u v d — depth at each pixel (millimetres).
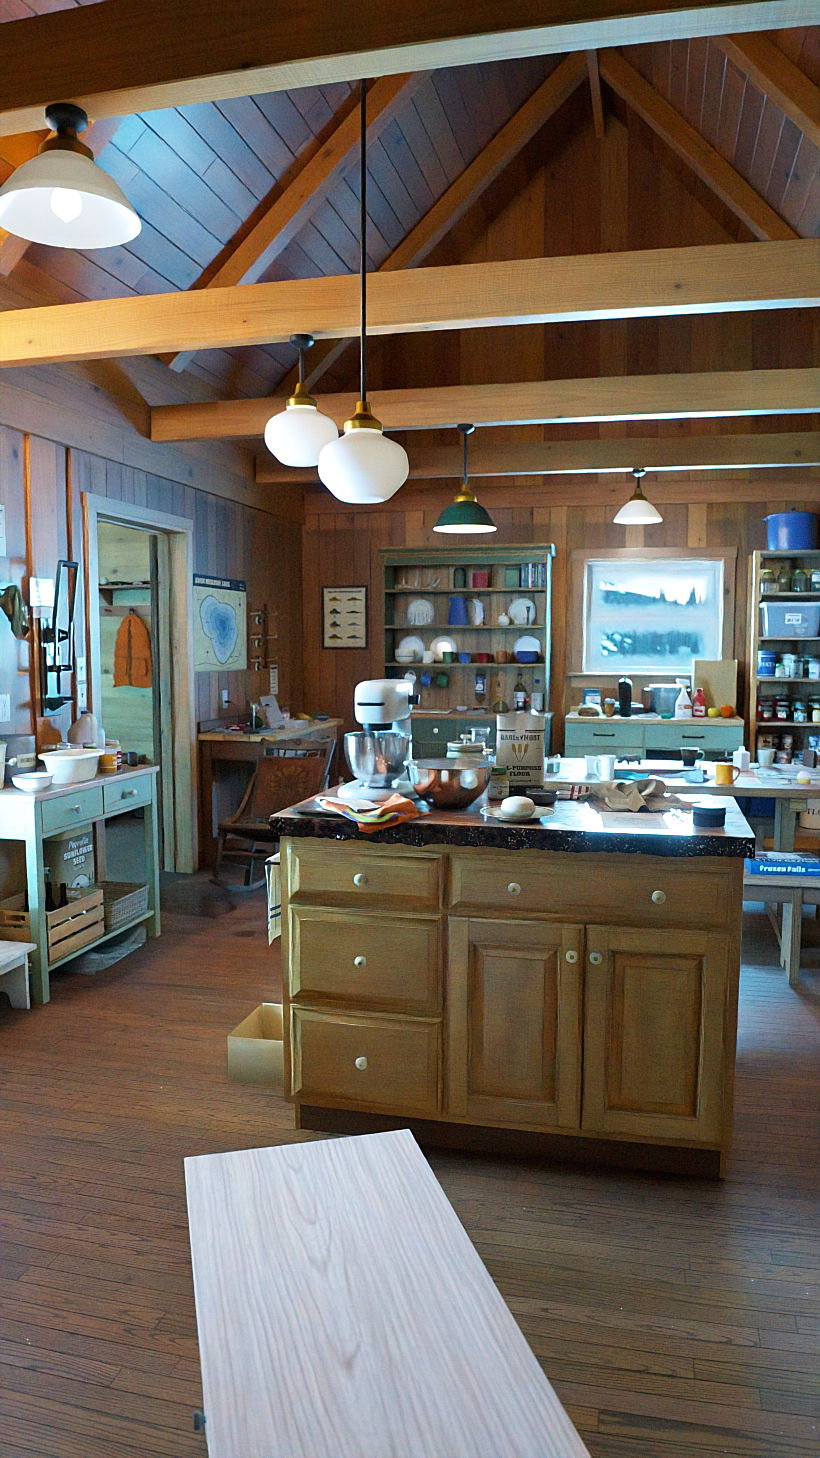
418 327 3330
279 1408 1078
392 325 3312
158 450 5295
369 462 2682
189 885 5558
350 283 3330
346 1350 1175
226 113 4257
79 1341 1877
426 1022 2544
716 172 5837
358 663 7603
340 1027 2597
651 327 6865
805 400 4428
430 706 7482
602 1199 2397
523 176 6850
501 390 4751
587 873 2406
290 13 1755
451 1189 2447
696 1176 2496
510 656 7302
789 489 6725
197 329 3476
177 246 4736
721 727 6497
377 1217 1463
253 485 6585
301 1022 2623
